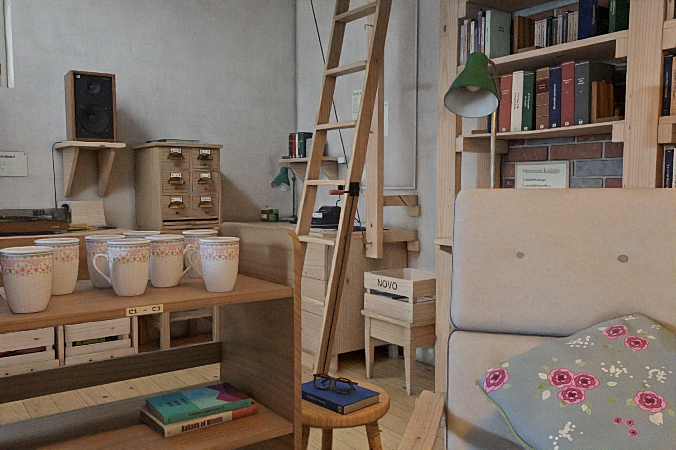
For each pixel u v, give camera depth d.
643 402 1.097
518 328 1.410
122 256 1.242
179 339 4.038
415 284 2.923
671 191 1.430
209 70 4.115
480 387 1.257
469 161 3.173
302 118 4.464
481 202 1.516
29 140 3.514
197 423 1.354
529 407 1.144
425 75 3.412
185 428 1.337
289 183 4.179
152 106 3.907
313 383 1.646
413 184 3.508
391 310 3.047
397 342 3.024
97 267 1.351
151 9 3.872
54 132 3.586
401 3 3.551
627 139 2.153
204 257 1.298
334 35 2.930
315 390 1.627
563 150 2.727
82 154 3.681
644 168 2.108
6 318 1.060
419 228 3.499
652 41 2.073
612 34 2.187
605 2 2.547
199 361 1.651
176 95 3.993
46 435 1.333
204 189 3.656
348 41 3.976
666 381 1.131
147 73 3.878
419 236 3.502
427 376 3.263
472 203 1.521
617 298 1.361
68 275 1.278
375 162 3.285
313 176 2.905
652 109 2.080
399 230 3.468
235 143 4.255
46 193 3.580
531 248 1.445
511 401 1.172
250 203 4.348
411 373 2.959
